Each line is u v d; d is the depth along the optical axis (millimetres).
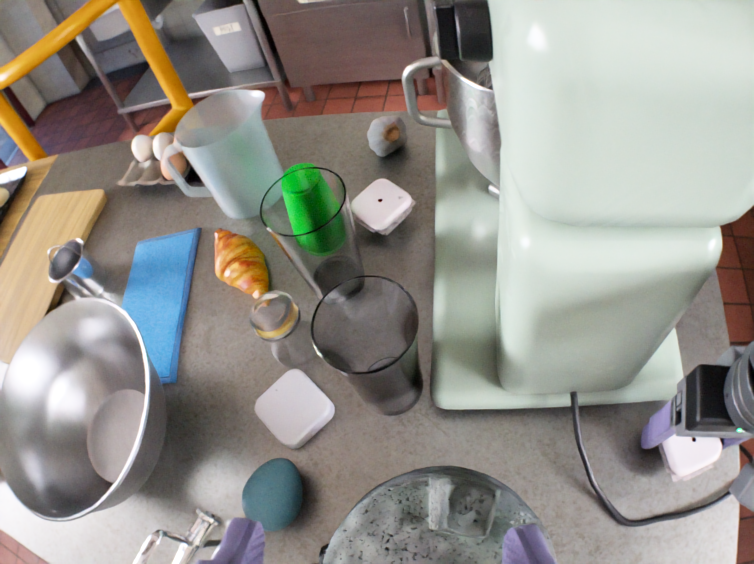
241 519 164
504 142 215
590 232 240
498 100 225
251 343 569
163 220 715
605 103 148
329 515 448
